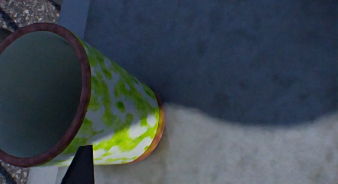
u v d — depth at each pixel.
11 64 0.252
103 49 0.301
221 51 0.271
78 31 0.310
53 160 0.229
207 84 0.271
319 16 0.253
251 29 0.266
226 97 0.266
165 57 0.284
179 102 0.276
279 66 0.257
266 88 0.258
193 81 0.274
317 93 0.247
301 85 0.251
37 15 1.359
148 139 0.267
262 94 0.258
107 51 0.300
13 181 1.305
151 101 0.267
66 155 0.230
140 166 0.279
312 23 0.254
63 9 0.319
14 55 0.250
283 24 0.259
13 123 0.253
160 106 0.275
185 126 0.272
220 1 0.275
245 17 0.268
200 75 0.273
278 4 0.262
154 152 0.277
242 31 0.268
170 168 0.272
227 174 0.259
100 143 0.240
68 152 0.229
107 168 0.287
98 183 0.288
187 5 0.283
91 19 0.308
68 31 0.233
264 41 0.262
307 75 0.251
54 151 0.225
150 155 0.278
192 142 0.269
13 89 0.256
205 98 0.270
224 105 0.265
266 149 0.253
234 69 0.266
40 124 0.263
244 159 0.257
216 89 0.268
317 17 0.253
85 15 0.310
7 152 0.237
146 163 0.278
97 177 0.289
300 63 0.253
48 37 0.243
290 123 0.250
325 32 0.250
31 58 0.254
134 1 0.297
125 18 0.298
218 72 0.269
